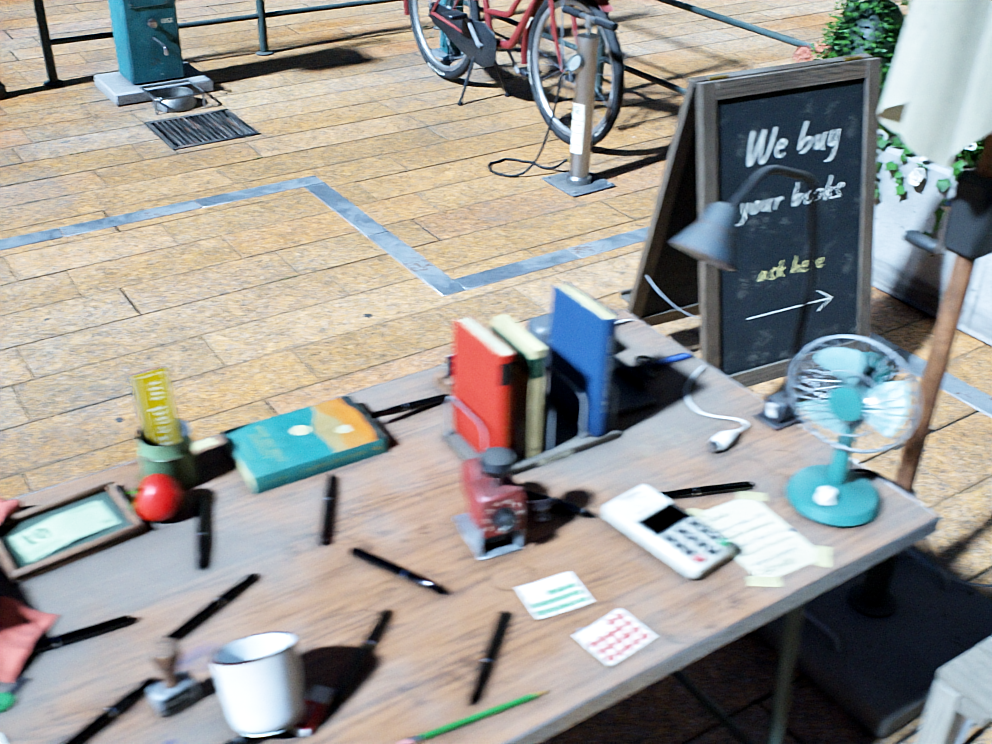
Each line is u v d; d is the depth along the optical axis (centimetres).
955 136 171.6
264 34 586.4
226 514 146.6
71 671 122.6
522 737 116.7
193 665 123.9
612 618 131.5
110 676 122.2
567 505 148.1
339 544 142.0
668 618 132.0
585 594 134.8
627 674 124.3
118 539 140.7
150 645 126.3
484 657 124.3
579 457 159.5
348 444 156.8
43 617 129.1
